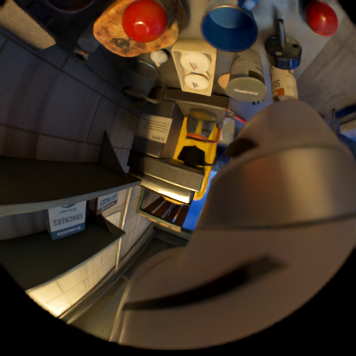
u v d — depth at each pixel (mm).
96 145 465
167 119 489
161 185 459
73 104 324
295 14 68
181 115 626
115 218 661
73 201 181
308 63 136
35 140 216
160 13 91
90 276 379
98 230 384
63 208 215
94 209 324
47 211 172
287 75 170
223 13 141
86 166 378
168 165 455
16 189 87
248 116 559
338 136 1081
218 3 94
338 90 496
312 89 818
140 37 111
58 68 231
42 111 224
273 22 111
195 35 222
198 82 349
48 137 258
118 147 609
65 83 273
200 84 356
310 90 854
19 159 160
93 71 348
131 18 88
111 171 438
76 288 228
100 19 120
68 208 230
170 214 991
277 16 95
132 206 870
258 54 204
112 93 482
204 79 336
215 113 499
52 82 230
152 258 51
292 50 111
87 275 358
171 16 119
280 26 91
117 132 578
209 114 500
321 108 944
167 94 510
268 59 160
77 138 369
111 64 403
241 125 724
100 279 468
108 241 346
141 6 80
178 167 442
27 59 130
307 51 114
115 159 451
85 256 222
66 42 206
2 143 113
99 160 476
